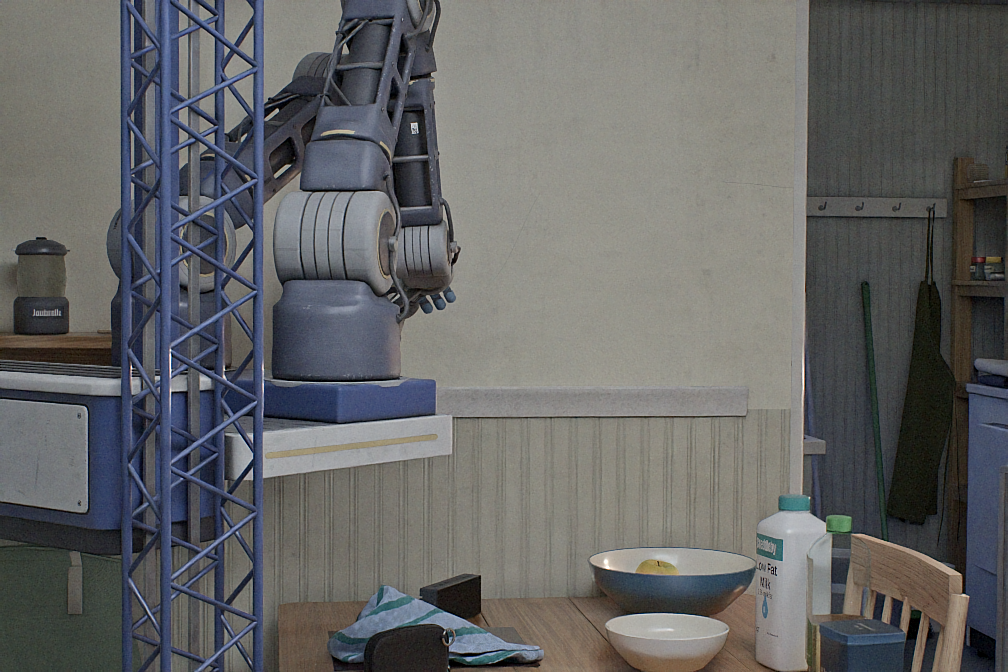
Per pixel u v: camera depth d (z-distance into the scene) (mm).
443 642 2191
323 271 1835
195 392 1596
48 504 1581
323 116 1916
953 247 6285
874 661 2075
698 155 2880
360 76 1952
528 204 2844
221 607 1555
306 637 2521
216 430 1544
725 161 2887
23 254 2622
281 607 2743
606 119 2856
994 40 6294
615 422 2879
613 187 2862
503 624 2623
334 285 1833
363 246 1815
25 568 2687
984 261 6208
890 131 6254
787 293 2911
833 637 2096
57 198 2740
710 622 2375
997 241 6327
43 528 1598
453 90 2819
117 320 2007
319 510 2817
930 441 6260
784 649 2316
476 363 2843
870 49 6231
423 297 2297
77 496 1555
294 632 2555
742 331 2903
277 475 1693
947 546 6337
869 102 6239
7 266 2733
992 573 5594
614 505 2884
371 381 1830
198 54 1586
